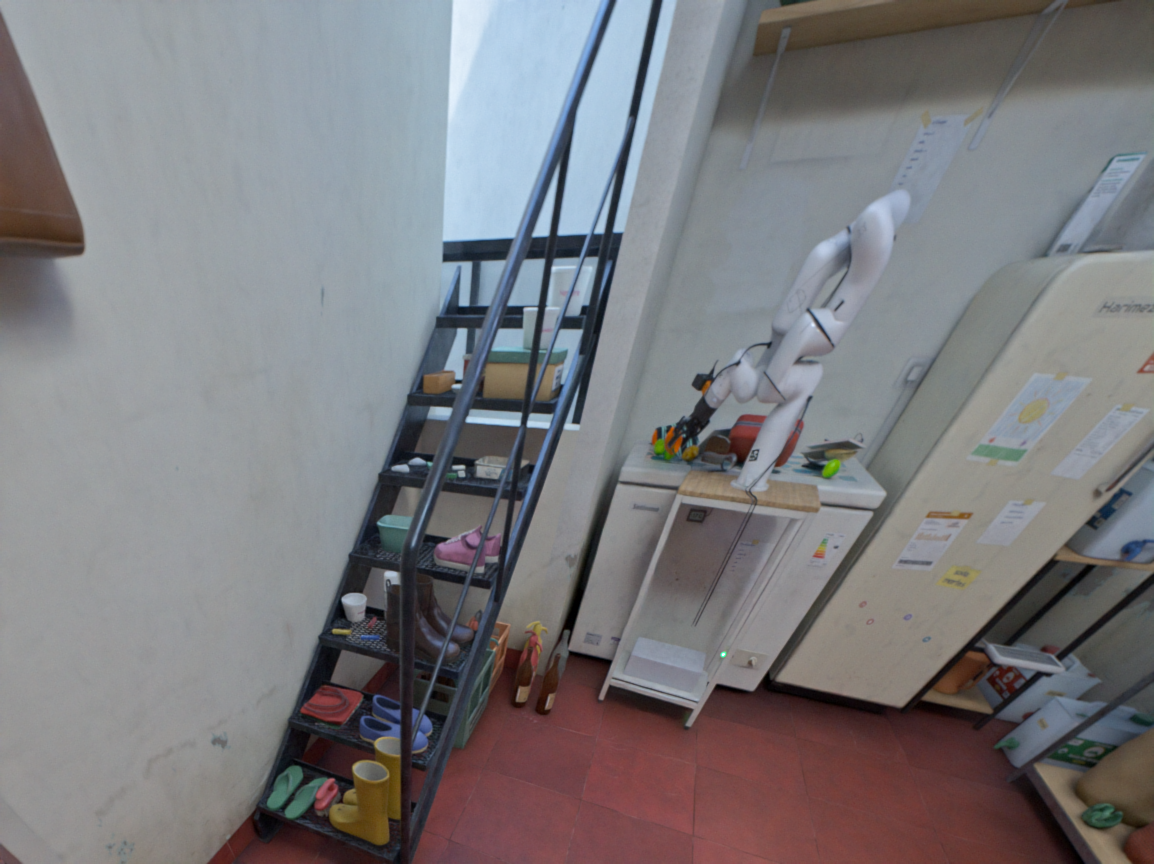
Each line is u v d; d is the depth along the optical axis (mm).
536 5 1675
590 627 2422
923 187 1580
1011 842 1694
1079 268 1259
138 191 781
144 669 1078
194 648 1195
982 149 1496
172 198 831
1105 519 1617
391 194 1342
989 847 1679
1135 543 1586
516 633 2370
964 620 1815
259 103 919
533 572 2135
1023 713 2129
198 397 993
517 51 1755
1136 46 1310
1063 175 1468
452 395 1645
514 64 1776
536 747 2071
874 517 1826
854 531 1751
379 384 1574
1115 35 1313
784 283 1833
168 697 1167
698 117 1293
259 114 926
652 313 1789
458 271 1741
